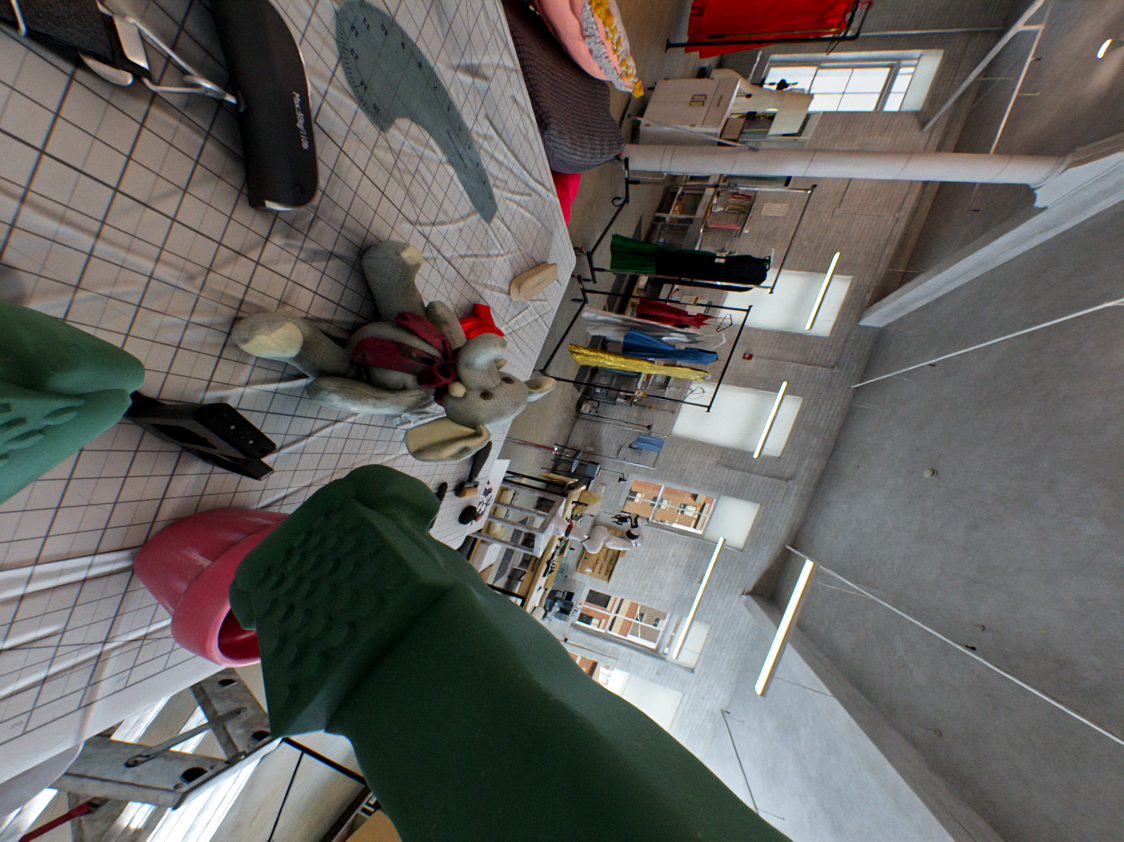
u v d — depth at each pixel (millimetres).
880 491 4231
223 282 257
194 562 246
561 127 962
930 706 2771
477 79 400
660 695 5941
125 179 200
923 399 4139
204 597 222
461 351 323
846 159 3126
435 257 444
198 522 282
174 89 195
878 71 6289
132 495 255
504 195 526
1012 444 2950
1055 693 2129
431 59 341
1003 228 3513
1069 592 2246
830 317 5872
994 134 4793
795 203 6099
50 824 767
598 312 3143
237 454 219
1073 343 2799
